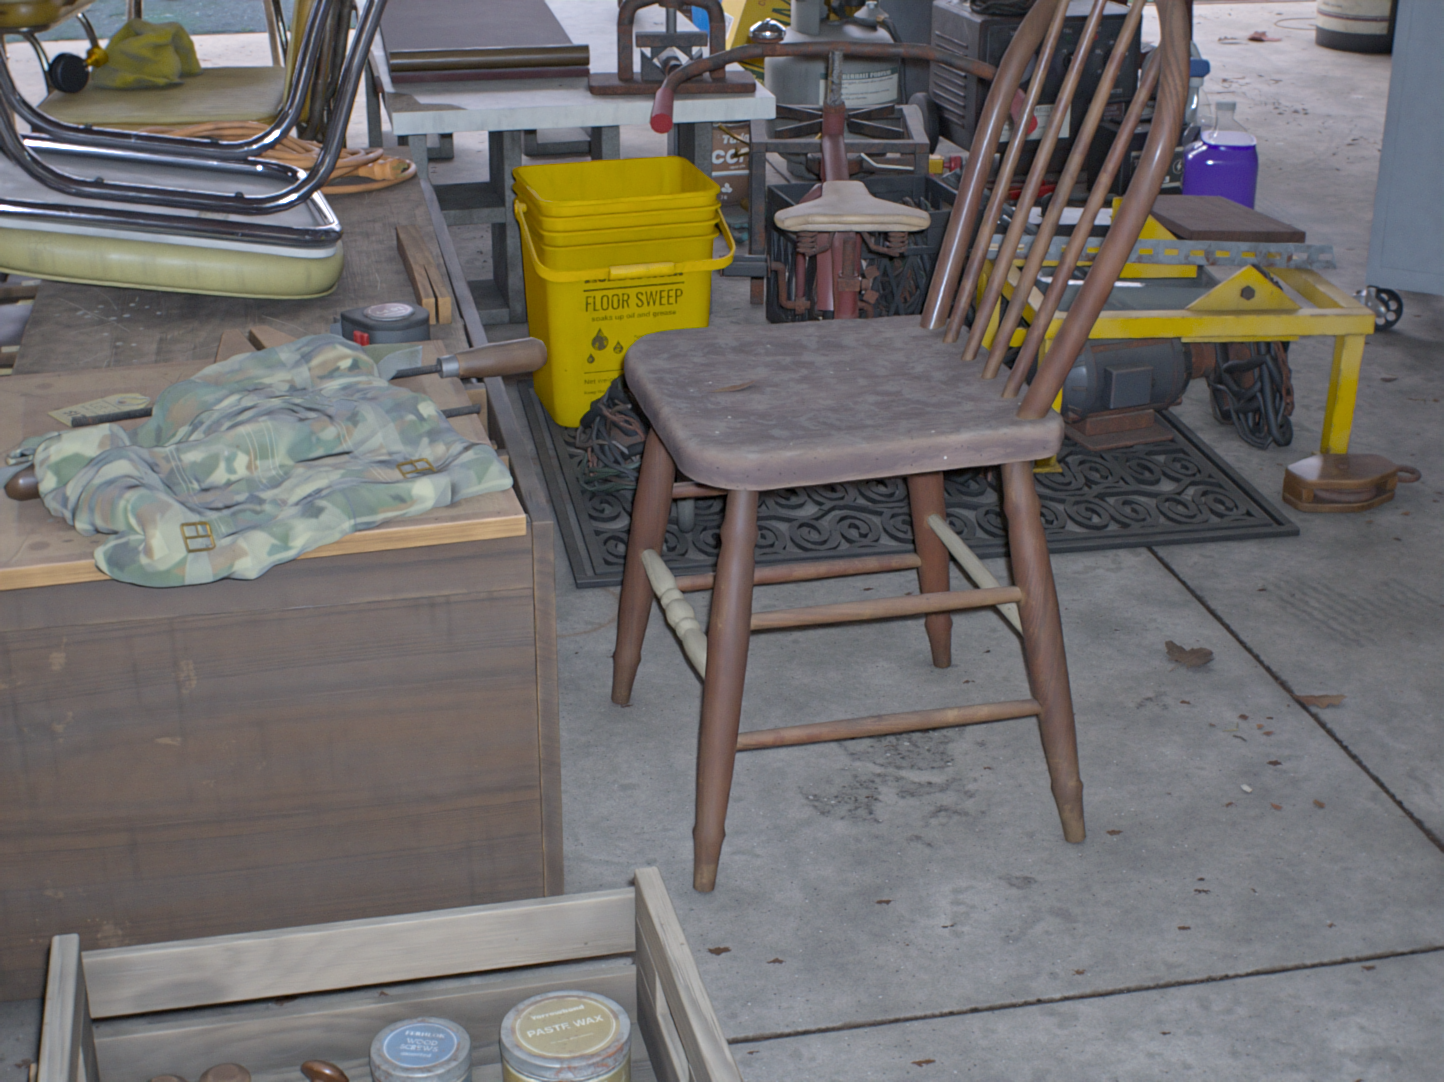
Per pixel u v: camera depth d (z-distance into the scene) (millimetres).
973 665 2557
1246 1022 1908
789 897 2094
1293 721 2429
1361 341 3094
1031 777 2312
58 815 1852
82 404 2029
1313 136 5172
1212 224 3468
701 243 3191
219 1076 1530
